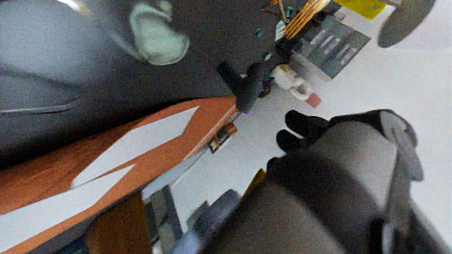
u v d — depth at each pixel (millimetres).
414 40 332
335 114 744
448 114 595
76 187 267
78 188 274
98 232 406
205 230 411
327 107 768
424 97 639
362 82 746
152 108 279
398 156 54
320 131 124
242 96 274
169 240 3205
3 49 111
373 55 768
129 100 228
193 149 669
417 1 363
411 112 639
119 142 270
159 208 3546
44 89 144
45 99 151
